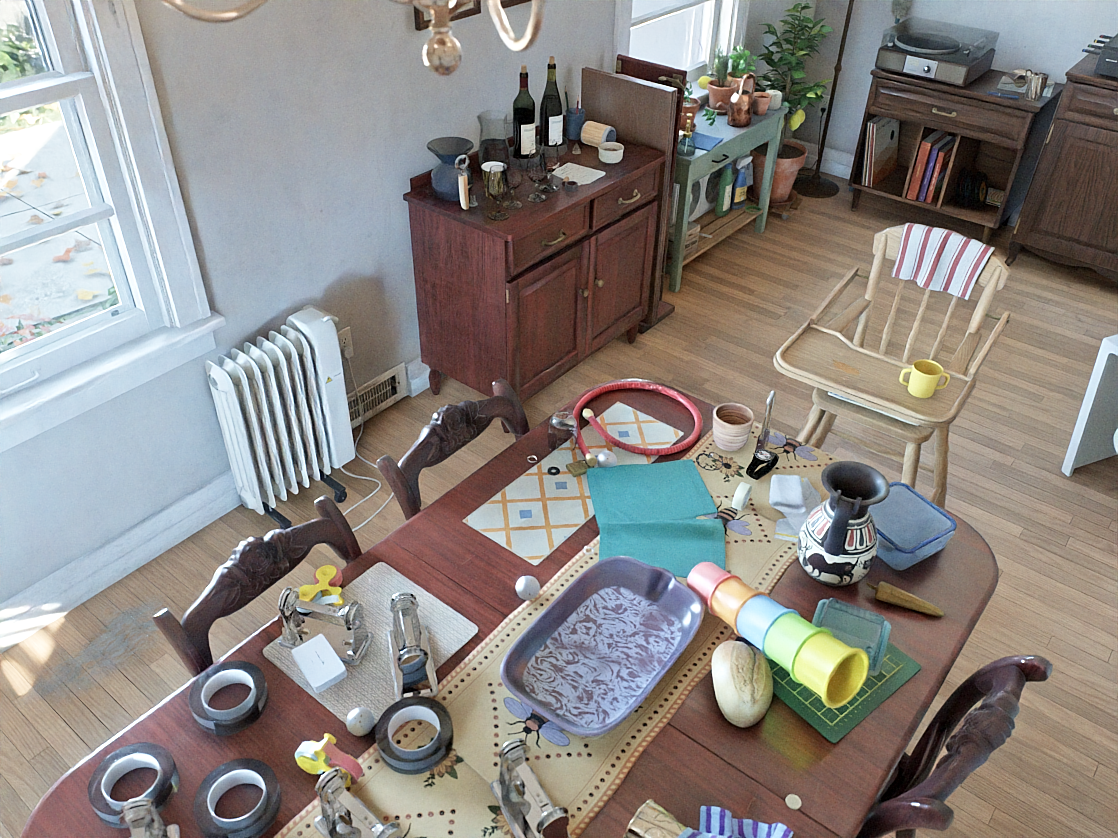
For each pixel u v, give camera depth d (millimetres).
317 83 2574
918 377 2155
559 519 1835
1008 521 2961
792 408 3422
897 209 4829
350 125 2725
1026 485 3100
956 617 1654
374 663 1549
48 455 2381
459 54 876
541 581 1705
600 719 1461
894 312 2567
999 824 2145
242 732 1443
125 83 2137
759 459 1914
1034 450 3250
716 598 1591
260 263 2668
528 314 3008
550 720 1414
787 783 1391
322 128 2649
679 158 3725
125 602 2627
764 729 1464
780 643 1467
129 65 2128
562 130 3433
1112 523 2960
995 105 4078
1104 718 2379
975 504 3020
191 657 1534
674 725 1467
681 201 3832
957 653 1595
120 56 2104
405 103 2860
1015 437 3307
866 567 1648
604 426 2077
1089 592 2724
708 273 4237
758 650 1509
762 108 4097
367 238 2962
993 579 1730
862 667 1437
